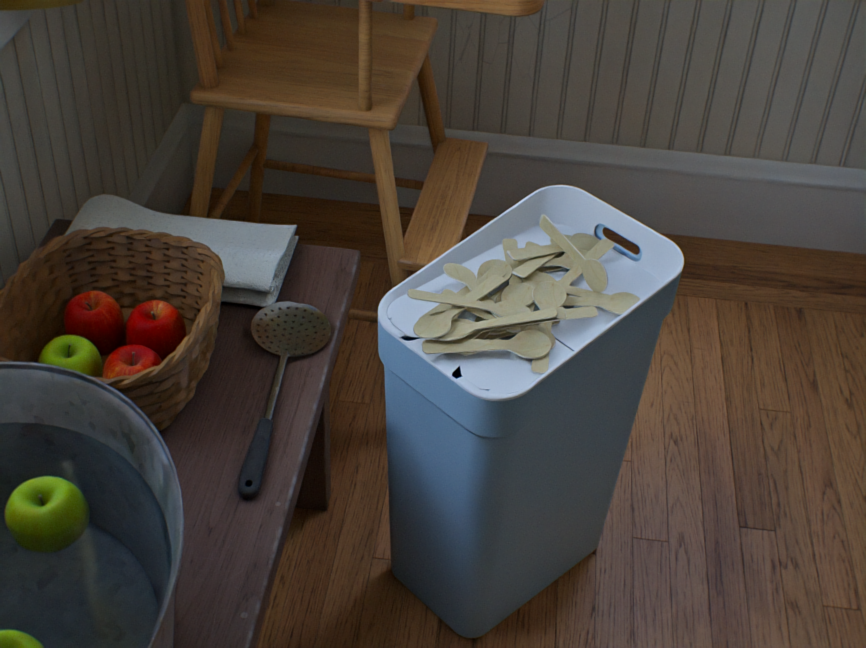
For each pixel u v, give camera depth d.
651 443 2.078
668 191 2.506
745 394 2.186
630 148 2.465
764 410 2.154
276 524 1.354
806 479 2.027
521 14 1.603
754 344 2.297
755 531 1.932
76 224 1.709
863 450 2.086
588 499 1.749
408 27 2.024
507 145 2.489
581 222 1.683
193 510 1.365
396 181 2.308
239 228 1.738
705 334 2.314
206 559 1.312
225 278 1.630
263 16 2.034
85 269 1.586
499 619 1.759
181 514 1.053
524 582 1.749
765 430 2.115
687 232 2.563
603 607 1.803
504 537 1.613
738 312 2.371
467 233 2.542
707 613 1.803
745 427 2.118
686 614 1.800
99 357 1.480
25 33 1.722
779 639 1.772
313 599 1.793
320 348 1.582
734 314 2.366
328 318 1.640
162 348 1.515
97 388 1.184
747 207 2.507
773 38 2.286
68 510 1.124
